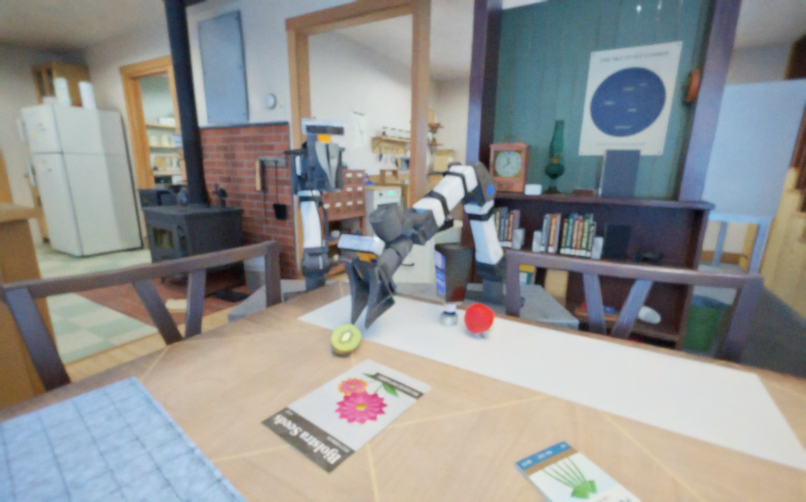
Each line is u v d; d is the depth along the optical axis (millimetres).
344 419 506
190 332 832
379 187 4141
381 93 4618
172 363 644
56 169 3973
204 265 850
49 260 4124
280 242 3431
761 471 434
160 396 553
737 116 2245
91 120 4123
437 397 563
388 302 744
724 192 2345
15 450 440
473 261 2401
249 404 538
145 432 473
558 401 558
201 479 404
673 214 2010
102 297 3033
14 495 381
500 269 1088
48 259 4165
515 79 2310
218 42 3313
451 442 471
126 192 4508
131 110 4305
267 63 3109
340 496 391
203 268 850
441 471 426
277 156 3228
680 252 2029
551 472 418
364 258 709
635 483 414
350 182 3671
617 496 389
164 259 3214
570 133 2218
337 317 849
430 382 601
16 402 1497
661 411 537
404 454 450
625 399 564
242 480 409
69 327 2476
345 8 2613
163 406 531
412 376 618
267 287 963
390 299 738
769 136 2187
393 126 4950
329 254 4131
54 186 4092
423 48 2448
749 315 732
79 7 3319
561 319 1022
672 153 1993
